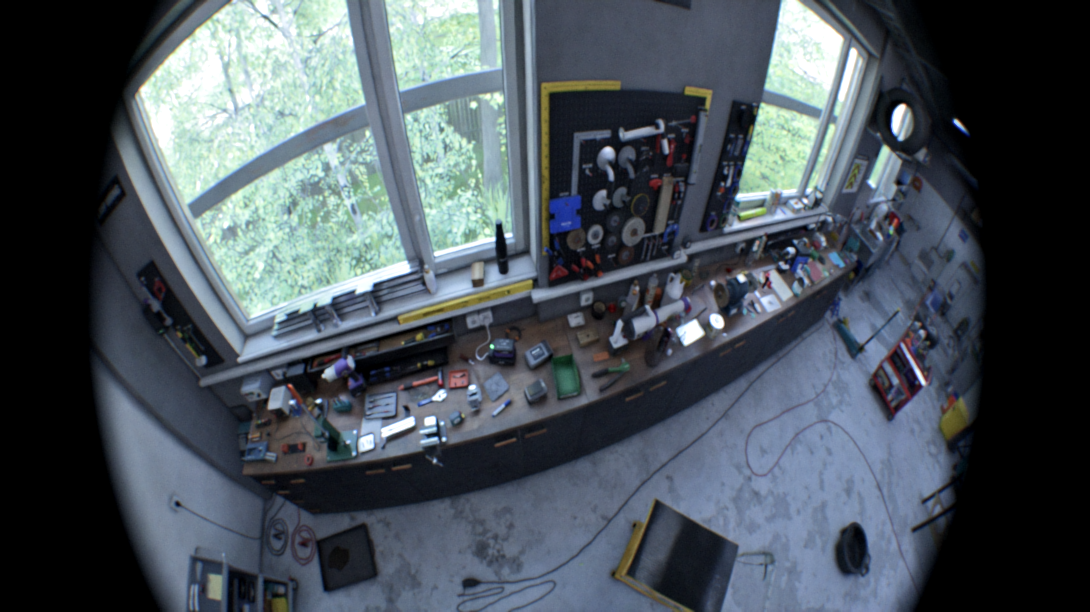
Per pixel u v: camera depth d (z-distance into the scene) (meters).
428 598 1.749
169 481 0.890
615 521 2.118
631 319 1.820
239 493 1.643
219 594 0.796
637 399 2.007
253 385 1.500
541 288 1.895
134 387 0.702
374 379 1.788
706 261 2.364
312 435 1.549
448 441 1.602
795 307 2.244
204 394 1.424
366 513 2.097
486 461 1.914
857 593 1.161
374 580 1.771
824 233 2.802
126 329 0.684
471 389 1.716
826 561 1.485
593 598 1.773
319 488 1.652
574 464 2.424
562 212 1.530
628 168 1.439
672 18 1.052
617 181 1.548
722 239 2.190
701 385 2.374
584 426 1.997
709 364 2.125
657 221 1.754
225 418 1.632
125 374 0.636
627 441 2.516
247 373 1.520
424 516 2.142
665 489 2.230
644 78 1.229
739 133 1.617
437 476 1.890
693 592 1.270
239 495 1.635
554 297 1.899
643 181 1.591
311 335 1.600
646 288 2.221
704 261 2.355
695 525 1.511
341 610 1.562
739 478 2.178
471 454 1.781
